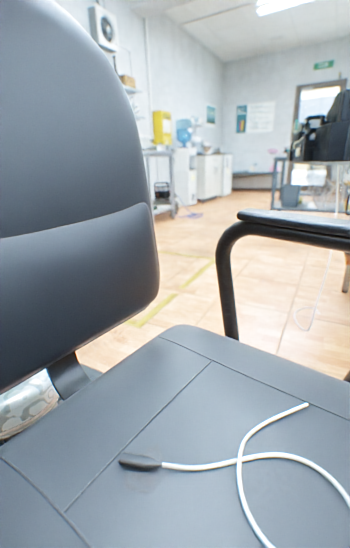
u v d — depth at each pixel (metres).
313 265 2.109
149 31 3.793
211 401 0.399
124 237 0.476
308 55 5.398
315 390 0.419
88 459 0.331
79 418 0.390
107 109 0.440
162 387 0.431
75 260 0.403
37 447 0.354
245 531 0.259
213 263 2.226
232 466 0.313
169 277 2.002
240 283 1.860
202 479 0.301
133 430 0.362
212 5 3.864
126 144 0.477
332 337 1.274
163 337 0.577
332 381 0.444
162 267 2.193
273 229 0.488
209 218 3.892
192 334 0.576
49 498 0.295
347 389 0.426
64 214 0.396
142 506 0.281
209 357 0.496
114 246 0.458
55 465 0.328
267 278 1.918
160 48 4.063
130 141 0.486
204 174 4.959
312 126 1.179
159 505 0.281
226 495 0.286
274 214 0.480
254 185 6.727
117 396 0.422
